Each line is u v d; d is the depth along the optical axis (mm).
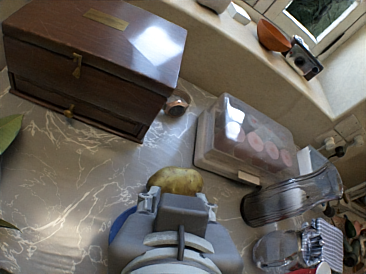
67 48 217
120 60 240
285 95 528
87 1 272
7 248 190
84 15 250
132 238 109
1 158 240
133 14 308
